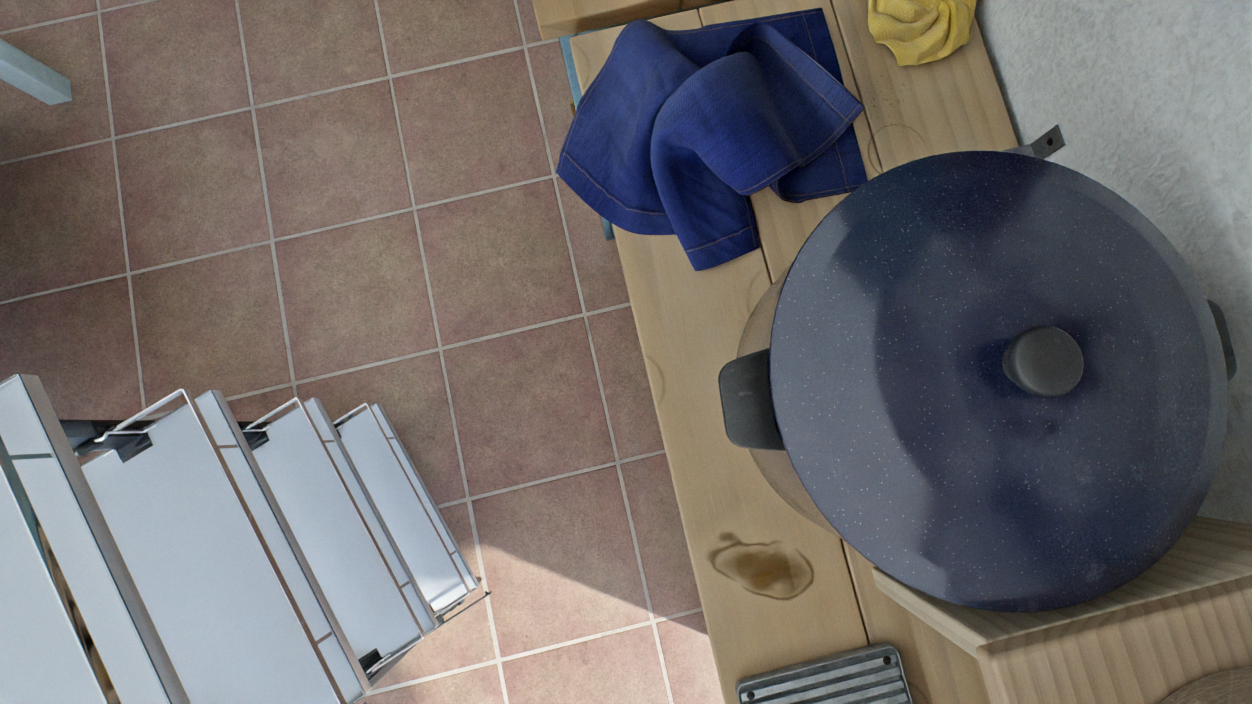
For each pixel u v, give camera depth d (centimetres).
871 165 65.9
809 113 65.4
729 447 61.6
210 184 158.5
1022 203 41.6
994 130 66.4
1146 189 53.7
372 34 164.5
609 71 66.7
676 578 143.8
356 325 152.9
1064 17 58.1
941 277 40.1
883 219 41.9
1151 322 40.0
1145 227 42.3
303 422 112.3
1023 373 35.9
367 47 163.9
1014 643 38.2
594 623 142.4
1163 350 39.8
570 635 142.1
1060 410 38.3
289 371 151.4
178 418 86.0
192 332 152.9
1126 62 52.8
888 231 41.5
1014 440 38.1
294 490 110.5
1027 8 62.4
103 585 57.2
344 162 159.2
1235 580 39.3
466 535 145.4
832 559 60.0
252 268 155.2
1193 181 49.3
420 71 162.9
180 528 83.8
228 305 153.8
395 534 135.1
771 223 65.0
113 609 56.9
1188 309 41.0
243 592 82.5
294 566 83.0
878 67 67.6
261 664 81.2
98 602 57.0
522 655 141.6
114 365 151.7
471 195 157.8
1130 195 55.4
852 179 65.4
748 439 43.1
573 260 155.2
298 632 81.7
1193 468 39.5
